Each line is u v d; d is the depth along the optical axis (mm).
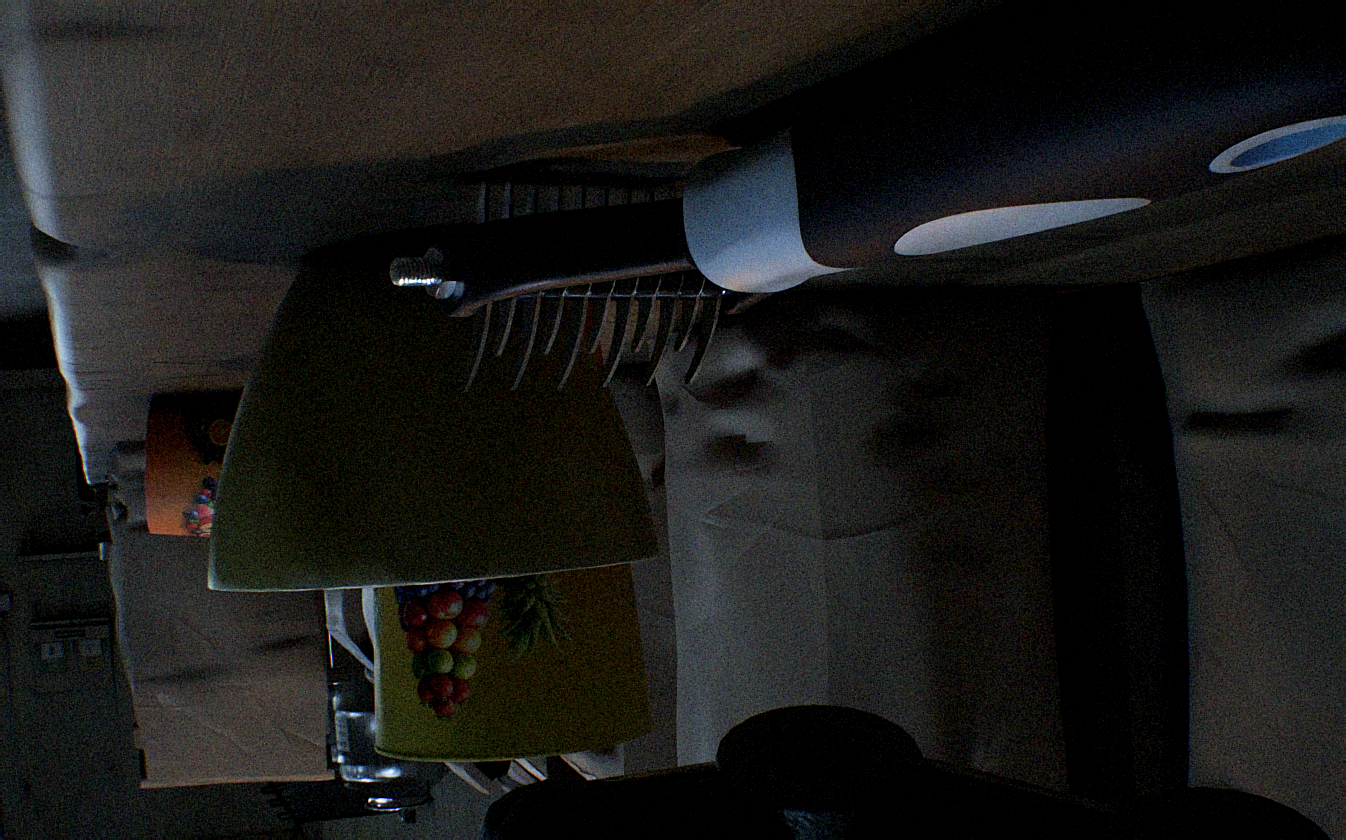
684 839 94
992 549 525
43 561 6708
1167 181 185
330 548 324
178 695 1221
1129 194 190
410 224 330
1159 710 562
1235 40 164
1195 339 513
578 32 194
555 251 266
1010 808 91
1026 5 194
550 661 444
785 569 531
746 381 557
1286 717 476
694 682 599
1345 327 451
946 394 524
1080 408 578
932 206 206
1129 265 492
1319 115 165
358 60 198
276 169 262
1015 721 524
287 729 1254
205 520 767
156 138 231
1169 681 564
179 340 525
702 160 255
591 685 449
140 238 320
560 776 952
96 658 6743
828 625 516
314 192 286
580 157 273
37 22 168
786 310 519
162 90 203
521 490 332
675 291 303
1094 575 574
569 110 237
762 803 94
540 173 286
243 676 1234
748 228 241
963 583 519
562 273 266
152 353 561
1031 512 532
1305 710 468
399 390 332
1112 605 569
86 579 6766
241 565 336
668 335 307
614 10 186
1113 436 568
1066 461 590
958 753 519
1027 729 529
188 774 1237
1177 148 176
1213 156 176
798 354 517
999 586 524
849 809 93
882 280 493
